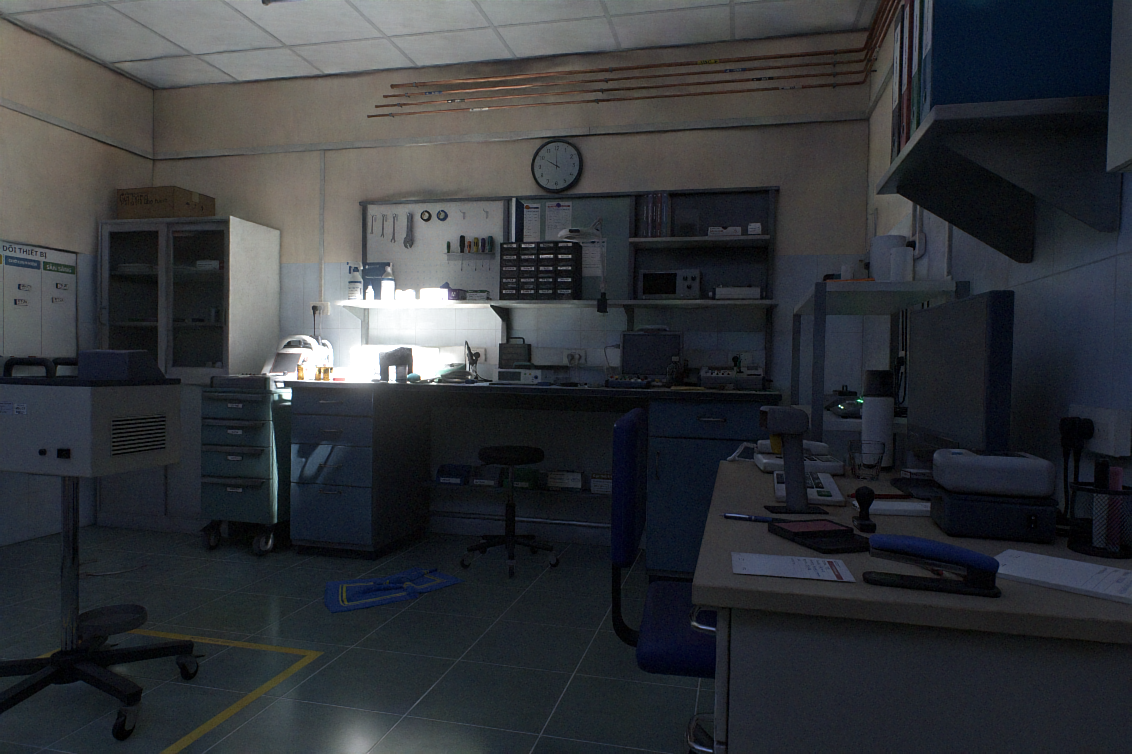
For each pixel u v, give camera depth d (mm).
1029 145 1213
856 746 838
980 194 1556
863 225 3650
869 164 3592
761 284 3755
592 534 4006
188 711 2027
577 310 4002
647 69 3888
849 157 3660
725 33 3696
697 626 1028
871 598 819
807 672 849
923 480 1618
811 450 1896
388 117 4246
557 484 3887
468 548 3493
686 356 3789
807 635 848
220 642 2523
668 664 1359
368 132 4278
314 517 3609
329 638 2581
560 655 2469
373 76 4264
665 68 3866
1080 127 1195
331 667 2337
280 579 3265
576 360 3878
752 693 864
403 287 4204
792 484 1304
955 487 1129
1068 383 1351
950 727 814
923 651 819
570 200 3964
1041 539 1093
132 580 3208
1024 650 795
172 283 4123
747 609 863
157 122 4621
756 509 1327
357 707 2069
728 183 3801
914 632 821
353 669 2325
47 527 3985
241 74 4348
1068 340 1355
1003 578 909
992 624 788
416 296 4186
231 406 3670
